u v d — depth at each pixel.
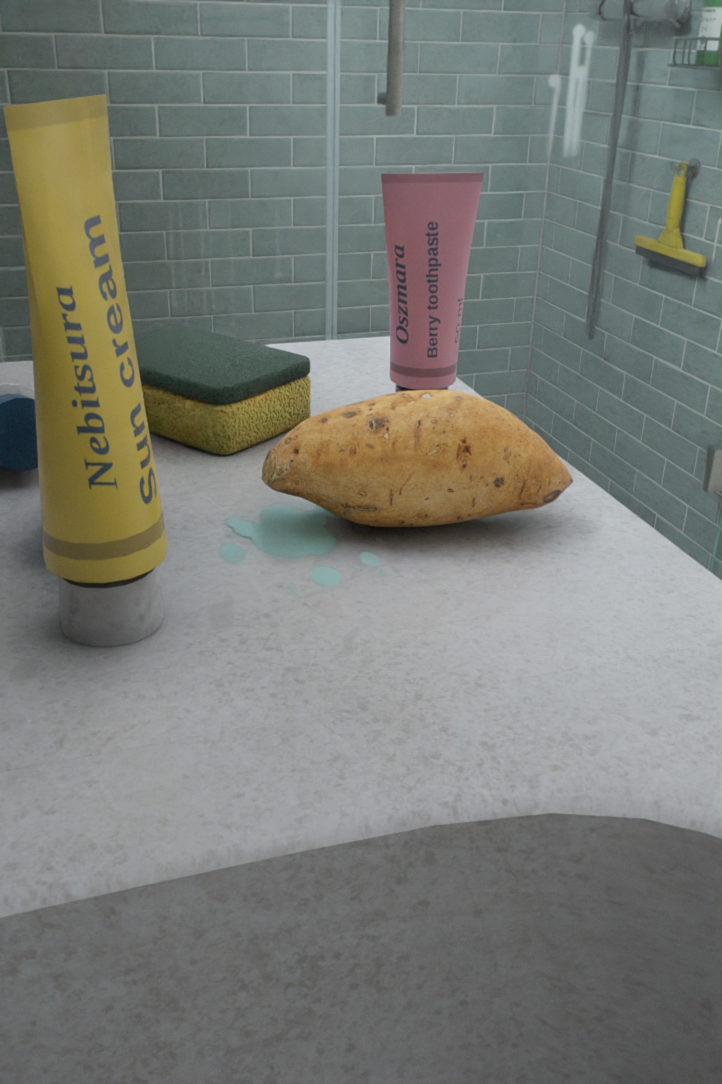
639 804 0.255
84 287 0.264
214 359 0.470
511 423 0.374
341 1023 0.259
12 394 0.416
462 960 0.263
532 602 0.340
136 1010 0.239
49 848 0.234
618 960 0.266
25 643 0.311
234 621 0.325
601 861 0.258
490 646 0.315
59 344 0.261
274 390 0.460
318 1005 0.256
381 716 0.282
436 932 0.259
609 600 0.343
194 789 0.253
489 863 0.256
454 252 0.448
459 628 0.324
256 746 0.269
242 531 0.382
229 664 0.303
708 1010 0.260
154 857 0.234
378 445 0.363
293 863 0.241
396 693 0.292
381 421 0.366
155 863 0.232
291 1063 0.258
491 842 0.254
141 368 0.458
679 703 0.291
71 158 0.259
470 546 0.376
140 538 0.298
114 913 0.229
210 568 0.356
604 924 0.263
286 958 0.248
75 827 0.240
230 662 0.304
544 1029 0.273
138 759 0.263
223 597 0.338
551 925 0.264
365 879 0.248
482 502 0.373
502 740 0.274
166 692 0.290
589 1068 0.274
